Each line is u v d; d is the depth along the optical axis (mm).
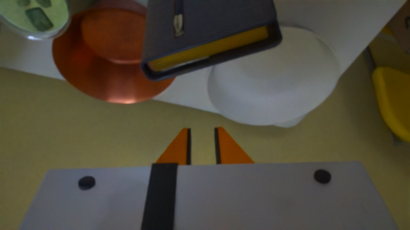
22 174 595
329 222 118
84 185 131
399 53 1406
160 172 136
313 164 140
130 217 121
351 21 636
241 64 691
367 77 1199
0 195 562
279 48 666
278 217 120
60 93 722
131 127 731
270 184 132
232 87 716
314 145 894
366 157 936
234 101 722
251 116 727
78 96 733
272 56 680
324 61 653
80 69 626
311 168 138
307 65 685
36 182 594
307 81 704
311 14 621
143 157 697
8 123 642
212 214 121
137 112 761
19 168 599
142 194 129
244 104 731
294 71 703
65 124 682
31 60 669
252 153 804
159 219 115
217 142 194
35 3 454
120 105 757
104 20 609
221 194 128
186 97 761
